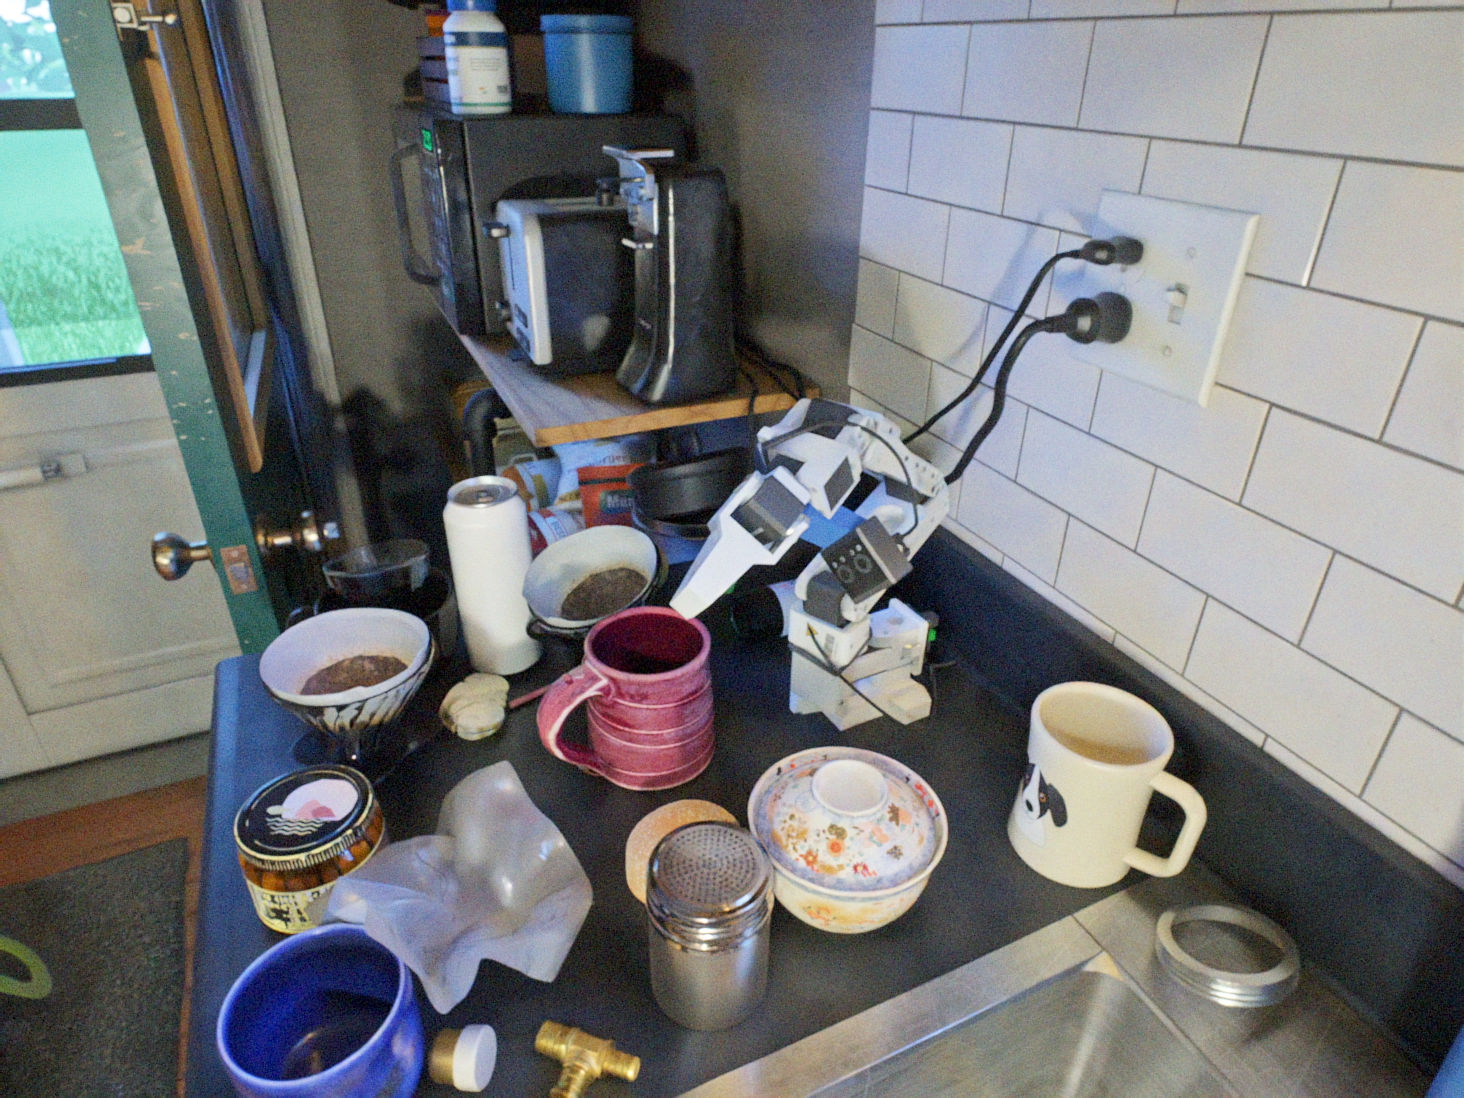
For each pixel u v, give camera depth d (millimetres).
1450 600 437
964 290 726
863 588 558
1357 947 491
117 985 1469
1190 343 537
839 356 926
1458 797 450
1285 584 516
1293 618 515
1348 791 505
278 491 1260
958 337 744
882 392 863
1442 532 434
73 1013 1423
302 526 1018
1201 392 537
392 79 1516
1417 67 406
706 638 639
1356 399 459
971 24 660
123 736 1946
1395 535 455
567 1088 440
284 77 1450
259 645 1015
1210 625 569
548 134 1015
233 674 759
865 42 783
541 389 948
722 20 1016
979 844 605
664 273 848
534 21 1568
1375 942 481
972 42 661
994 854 598
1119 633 644
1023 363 680
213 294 948
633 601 685
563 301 931
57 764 1911
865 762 581
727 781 657
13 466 1636
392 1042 412
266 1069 445
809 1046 475
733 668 780
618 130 1045
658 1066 467
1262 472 517
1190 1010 494
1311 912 514
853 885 489
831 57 834
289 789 547
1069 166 602
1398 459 447
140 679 1916
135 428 1698
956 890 571
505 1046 476
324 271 1603
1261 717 547
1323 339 469
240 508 939
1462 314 409
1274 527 515
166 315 833
